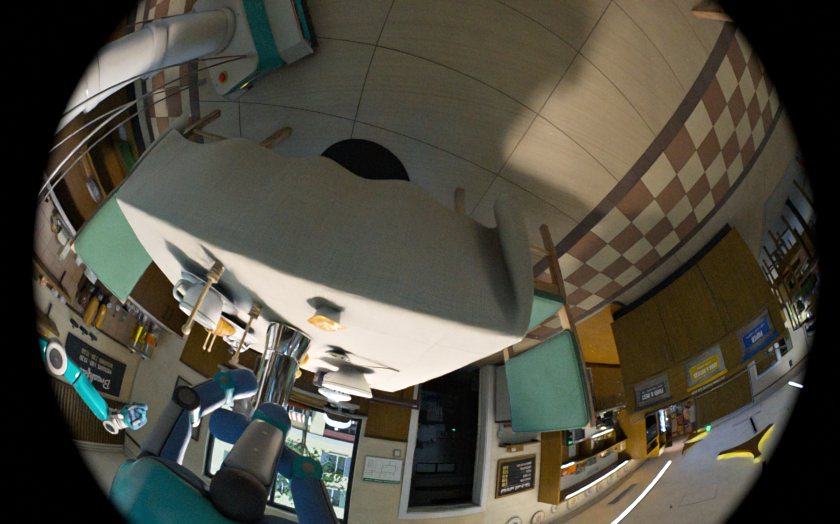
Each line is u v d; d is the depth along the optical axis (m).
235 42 0.256
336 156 0.841
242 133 0.721
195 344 1.596
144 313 0.920
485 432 2.356
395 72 0.575
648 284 1.267
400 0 0.356
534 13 0.334
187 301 0.229
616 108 0.507
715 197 0.532
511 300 0.323
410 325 0.281
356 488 1.511
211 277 0.208
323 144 0.806
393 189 0.344
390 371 0.531
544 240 0.971
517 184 0.881
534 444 2.394
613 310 1.609
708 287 0.729
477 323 0.273
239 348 0.258
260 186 0.268
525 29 0.392
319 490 0.054
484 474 1.973
